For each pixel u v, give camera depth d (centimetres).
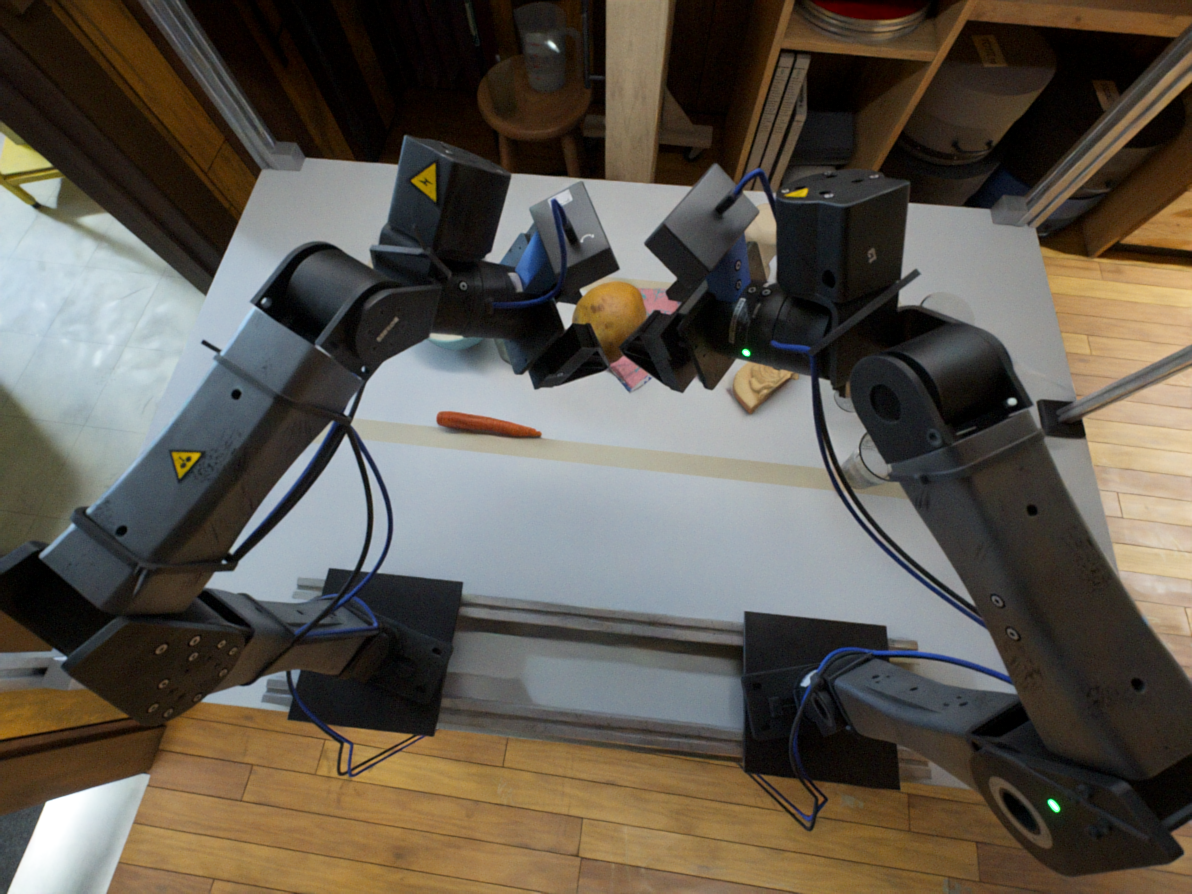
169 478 28.4
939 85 155.6
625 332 51.6
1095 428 172.7
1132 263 196.2
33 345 184.3
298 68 163.2
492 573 75.8
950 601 38.2
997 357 27.7
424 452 82.3
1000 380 27.8
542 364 46.2
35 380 179.4
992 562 26.5
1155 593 154.2
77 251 198.7
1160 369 67.7
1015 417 27.2
